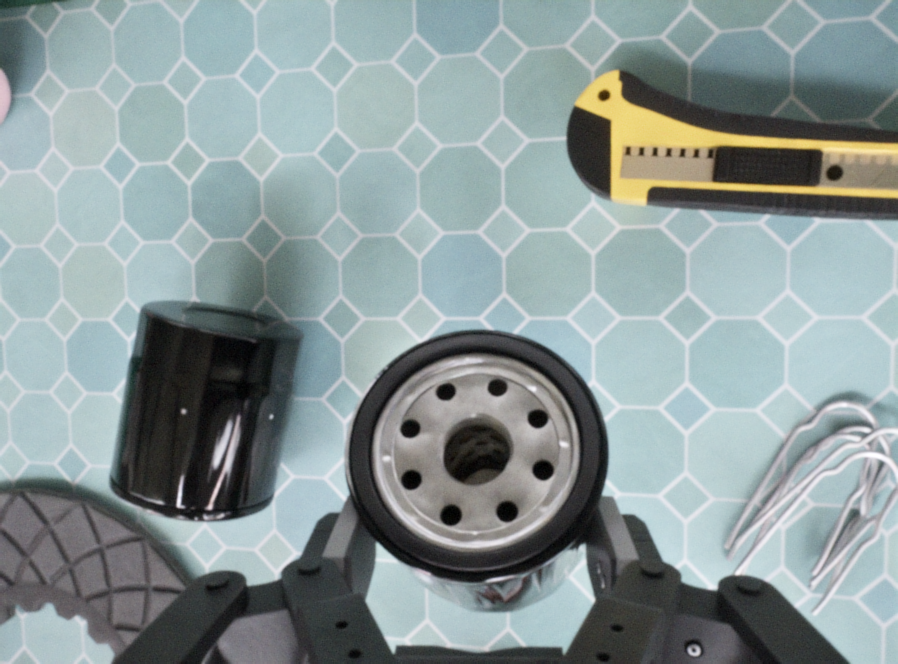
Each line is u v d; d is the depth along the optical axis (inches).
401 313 12.84
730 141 10.59
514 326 12.38
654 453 12.00
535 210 12.13
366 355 13.06
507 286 12.35
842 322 11.16
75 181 14.20
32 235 14.54
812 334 11.28
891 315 10.99
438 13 12.24
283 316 13.39
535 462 7.46
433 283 12.66
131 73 13.72
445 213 12.50
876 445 10.99
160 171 13.74
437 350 7.93
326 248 13.07
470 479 9.49
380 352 12.99
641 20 11.49
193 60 13.39
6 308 14.84
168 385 10.99
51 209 14.39
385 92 12.58
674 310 11.74
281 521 13.75
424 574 7.02
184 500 11.24
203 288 13.73
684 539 12.00
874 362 11.10
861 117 10.87
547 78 11.91
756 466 11.64
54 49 14.07
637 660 4.82
